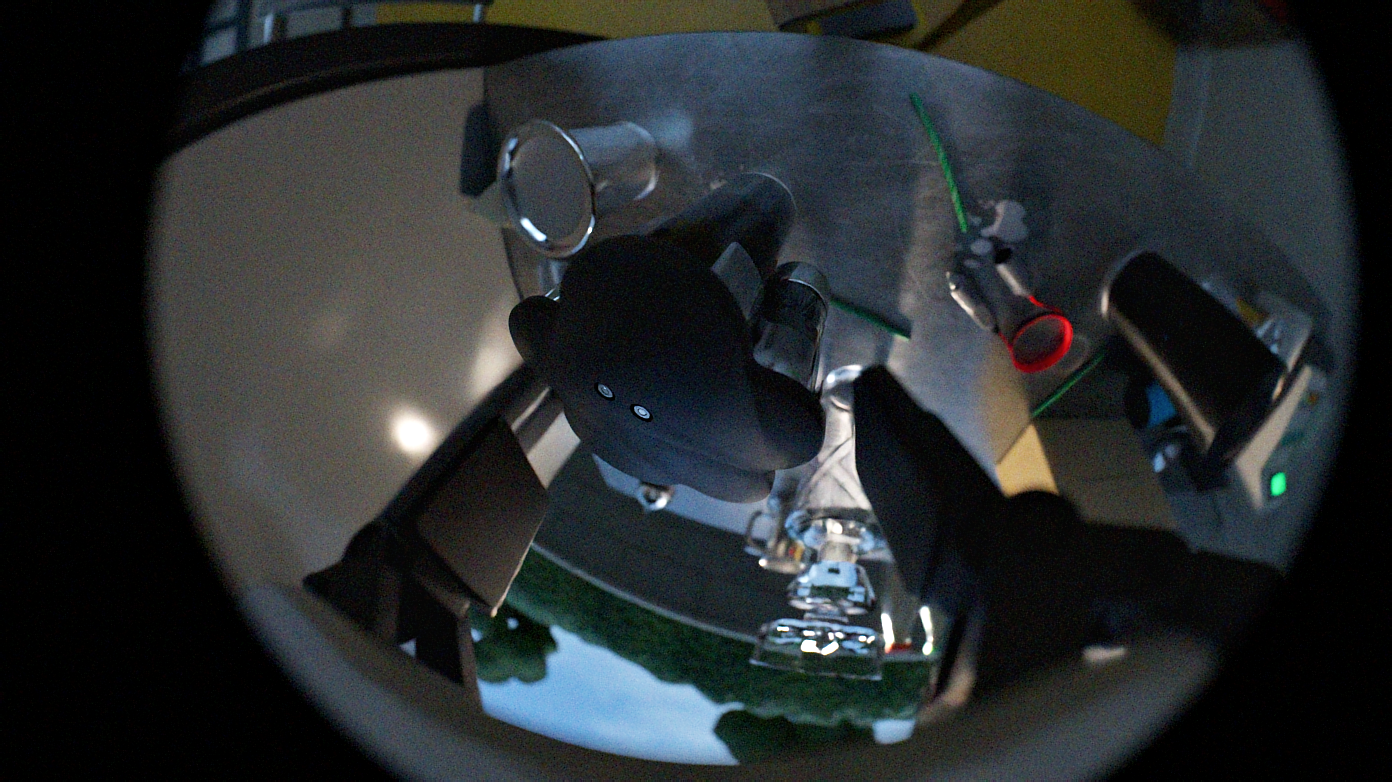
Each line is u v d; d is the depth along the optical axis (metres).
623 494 1.667
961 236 0.272
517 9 1.082
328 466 0.159
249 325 0.084
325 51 0.106
